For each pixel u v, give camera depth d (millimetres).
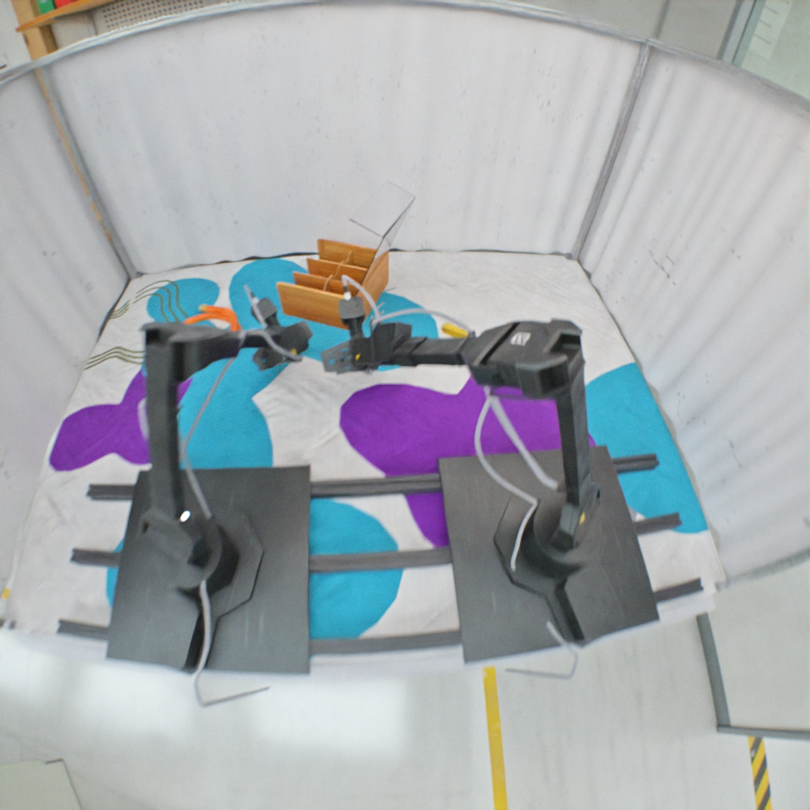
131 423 812
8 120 510
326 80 752
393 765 1043
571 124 876
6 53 927
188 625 511
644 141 804
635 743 1050
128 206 932
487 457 760
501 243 1218
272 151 902
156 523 486
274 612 582
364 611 624
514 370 391
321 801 956
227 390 874
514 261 1206
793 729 714
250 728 1082
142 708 1066
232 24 606
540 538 588
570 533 514
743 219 567
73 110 666
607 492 722
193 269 1147
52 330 782
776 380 545
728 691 1043
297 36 657
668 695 1142
